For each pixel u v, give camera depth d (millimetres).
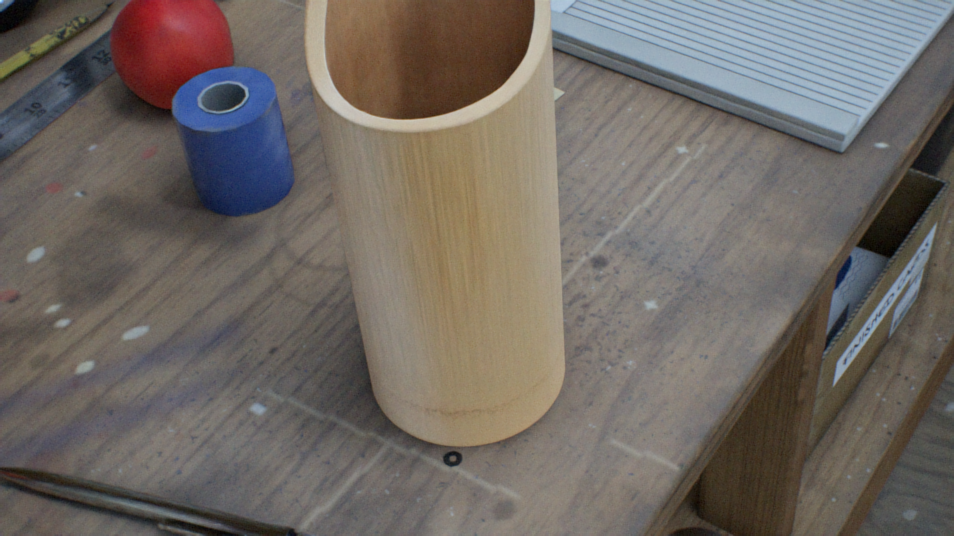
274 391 538
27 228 620
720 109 644
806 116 616
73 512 503
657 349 539
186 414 533
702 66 648
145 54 641
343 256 591
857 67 647
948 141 1580
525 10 432
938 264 1519
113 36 655
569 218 598
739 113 637
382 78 468
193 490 506
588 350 541
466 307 456
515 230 441
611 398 523
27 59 711
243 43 714
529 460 504
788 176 607
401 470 506
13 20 735
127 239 610
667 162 620
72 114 680
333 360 548
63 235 615
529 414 511
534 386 502
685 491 505
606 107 652
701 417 513
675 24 683
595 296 562
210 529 486
